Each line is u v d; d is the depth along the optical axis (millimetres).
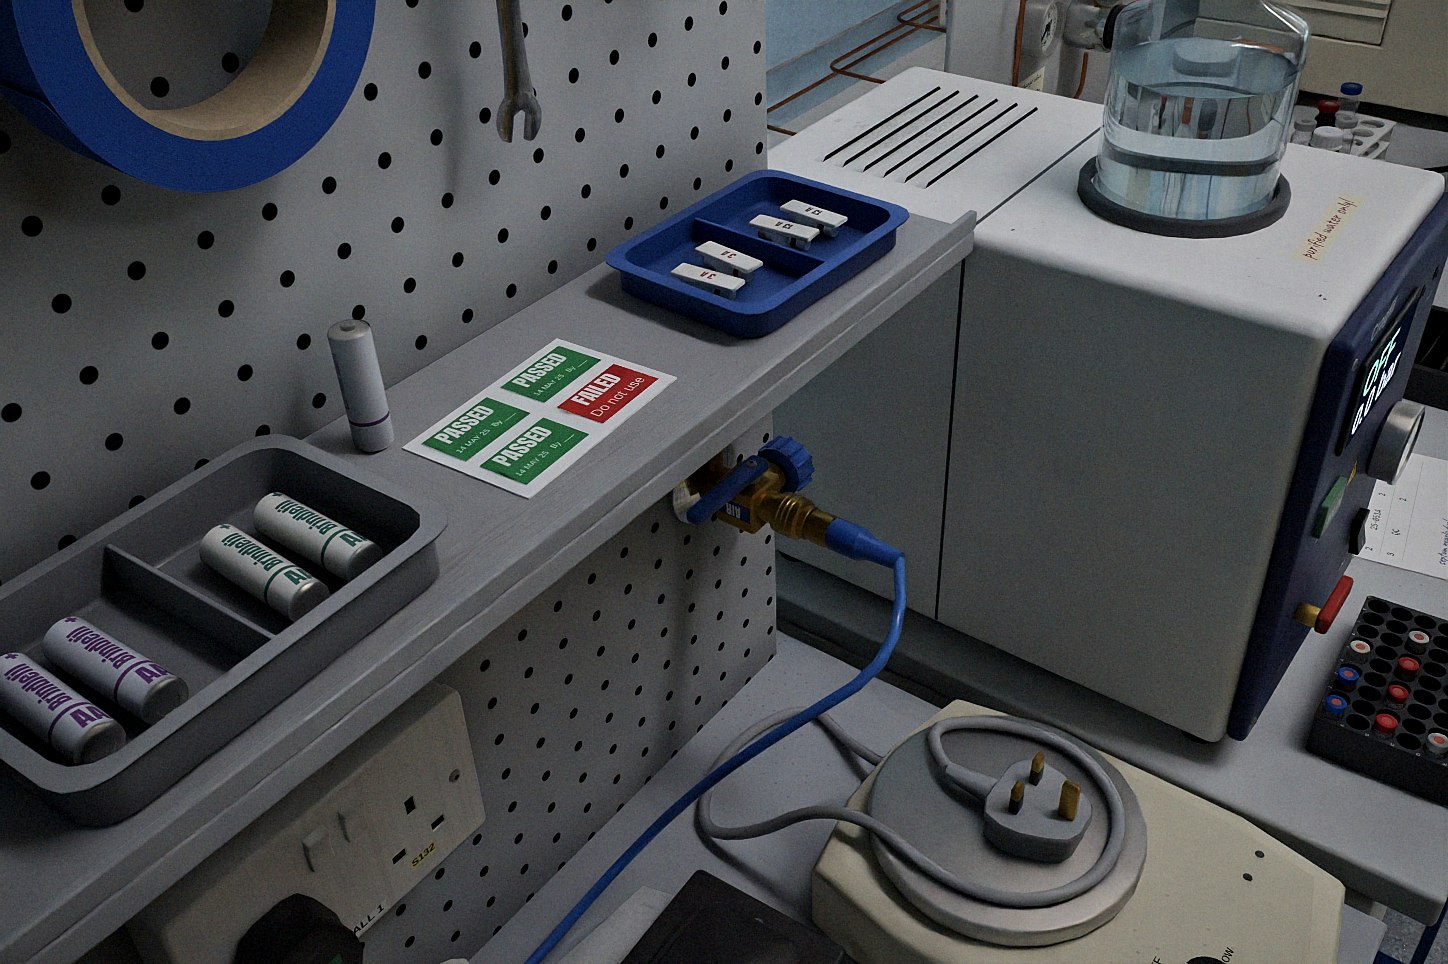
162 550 440
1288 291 658
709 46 619
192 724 364
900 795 702
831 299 572
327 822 534
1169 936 646
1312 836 764
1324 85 1580
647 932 638
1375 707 801
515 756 686
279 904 524
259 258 460
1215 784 795
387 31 471
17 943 321
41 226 396
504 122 493
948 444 804
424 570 423
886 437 833
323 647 396
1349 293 657
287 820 520
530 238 565
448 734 578
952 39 930
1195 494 716
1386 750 781
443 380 530
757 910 645
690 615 783
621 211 607
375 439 487
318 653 395
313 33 407
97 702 391
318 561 427
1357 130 1446
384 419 486
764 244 588
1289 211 727
